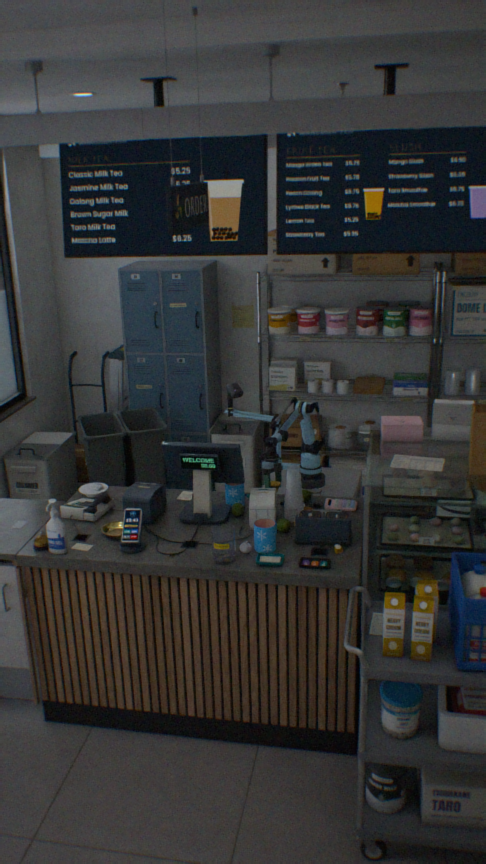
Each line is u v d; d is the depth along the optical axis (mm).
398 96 2500
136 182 3490
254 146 3358
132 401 5685
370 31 2403
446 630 2869
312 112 2566
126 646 3514
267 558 3289
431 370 5611
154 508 3675
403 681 2624
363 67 3237
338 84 3857
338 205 3341
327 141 3295
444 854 2954
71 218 3583
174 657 3499
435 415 3412
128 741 3607
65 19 2459
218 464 3565
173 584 3358
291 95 4477
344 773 3371
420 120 2510
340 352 5738
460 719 2717
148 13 2420
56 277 5976
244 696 3477
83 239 3592
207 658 3449
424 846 2991
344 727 3430
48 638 3589
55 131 2748
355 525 3586
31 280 5602
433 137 3210
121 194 3514
